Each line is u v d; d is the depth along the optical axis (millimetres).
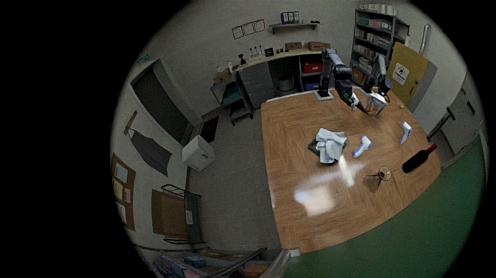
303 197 568
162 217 598
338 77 430
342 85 415
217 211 1240
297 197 570
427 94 918
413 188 507
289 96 955
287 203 558
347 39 1496
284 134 755
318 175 615
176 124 1495
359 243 345
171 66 782
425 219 194
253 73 1396
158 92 815
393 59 984
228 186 1403
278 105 901
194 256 521
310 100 903
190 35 548
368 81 821
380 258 174
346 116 799
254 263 589
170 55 571
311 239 467
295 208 544
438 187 320
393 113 808
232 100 1517
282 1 666
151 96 649
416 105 1198
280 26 1044
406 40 565
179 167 1289
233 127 1905
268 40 1347
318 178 608
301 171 632
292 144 715
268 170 648
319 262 294
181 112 1640
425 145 635
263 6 691
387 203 501
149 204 472
